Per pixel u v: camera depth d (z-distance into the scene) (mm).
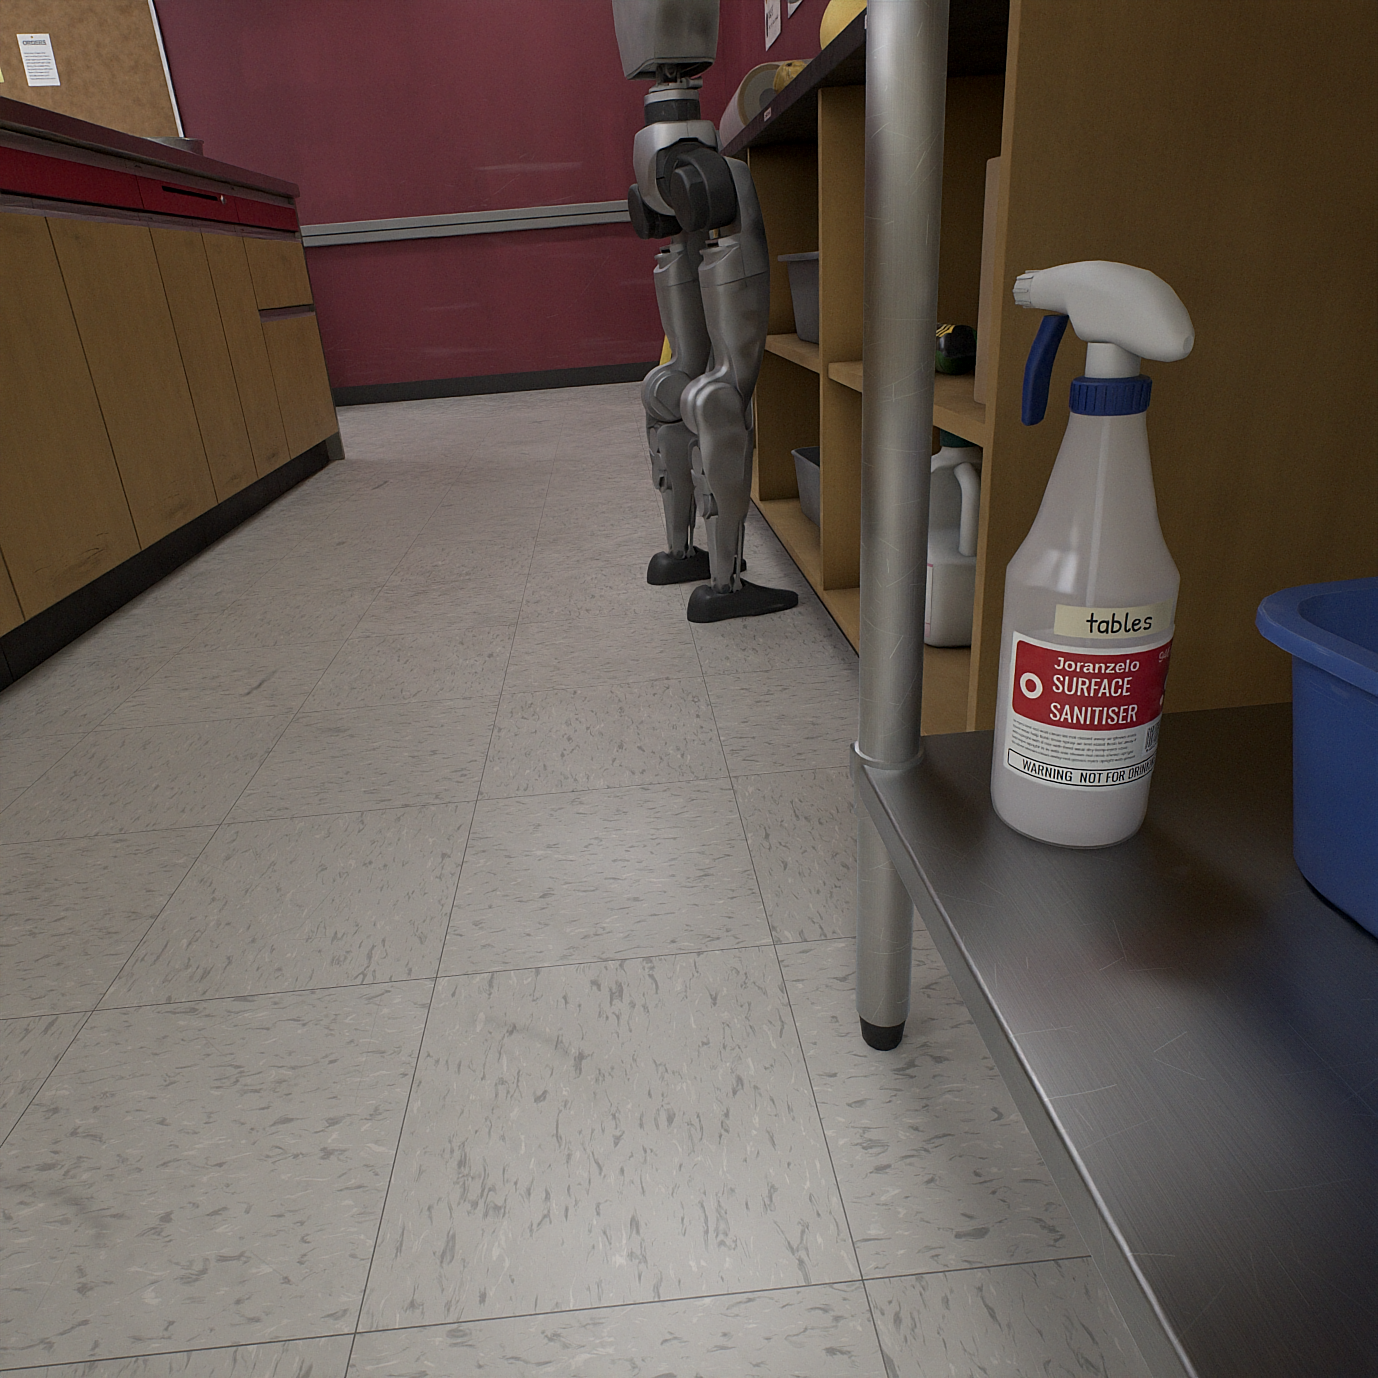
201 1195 652
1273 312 702
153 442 2052
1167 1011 412
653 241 4949
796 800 1068
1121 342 445
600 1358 534
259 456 2660
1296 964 432
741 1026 759
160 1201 650
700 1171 640
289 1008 817
